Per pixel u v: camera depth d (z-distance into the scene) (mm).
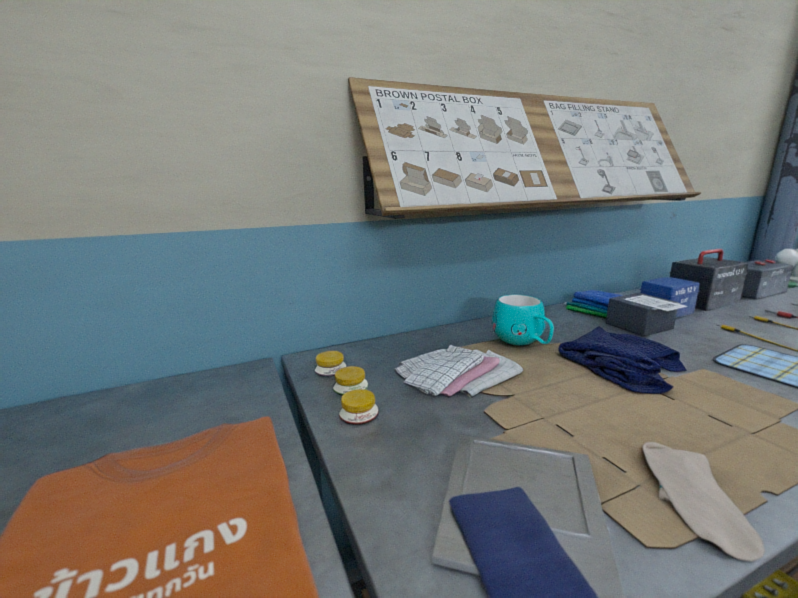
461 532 437
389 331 1064
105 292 775
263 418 610
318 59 833
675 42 1243
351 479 535
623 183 1069
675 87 1292
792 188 1555
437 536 432
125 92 716
